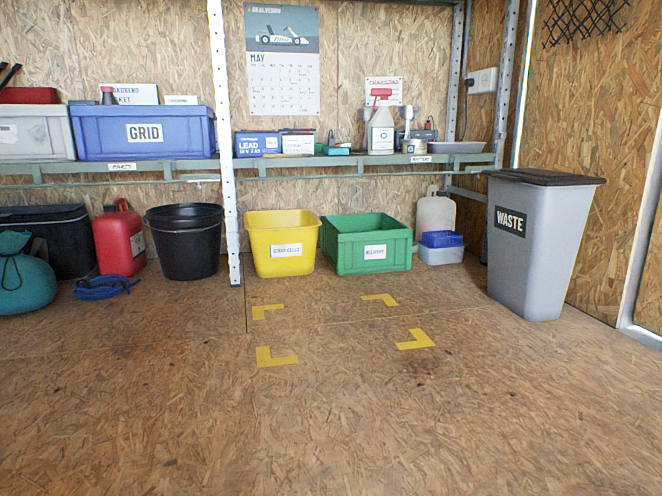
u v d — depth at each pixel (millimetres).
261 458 714
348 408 839
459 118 1886
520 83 1404
